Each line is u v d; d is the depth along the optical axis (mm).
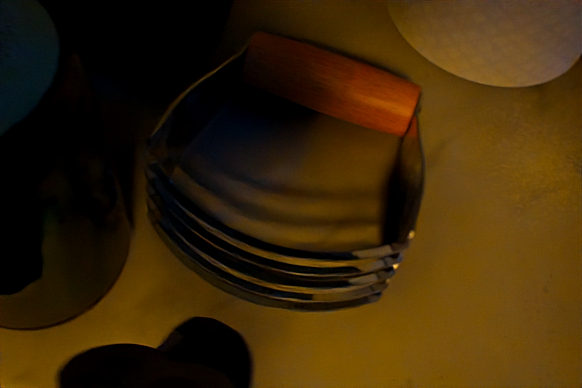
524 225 331
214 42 367
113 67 352
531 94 372
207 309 295
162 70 343
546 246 326
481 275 315
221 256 277
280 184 328
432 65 374
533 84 374
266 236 314
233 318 294
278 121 346
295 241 315
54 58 187
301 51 331
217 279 294
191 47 360
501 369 294
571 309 312
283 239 315
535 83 373
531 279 317
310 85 329
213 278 294
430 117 357
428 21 357
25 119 177
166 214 284
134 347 114
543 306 311
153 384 85
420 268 314
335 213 324
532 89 373
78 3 348
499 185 341
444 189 336
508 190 340
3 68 180
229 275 285
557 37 339
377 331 297
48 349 280
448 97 365
